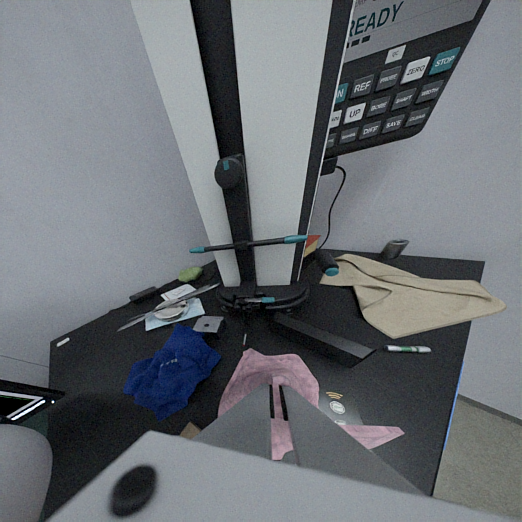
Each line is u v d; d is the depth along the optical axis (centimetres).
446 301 32.1
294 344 31.4
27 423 36.8
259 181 22.4
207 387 28.2
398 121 24.2
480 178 33.2
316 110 16.6
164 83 17.0
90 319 55.6
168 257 62.4
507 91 26.4
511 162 30.1
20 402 26.0
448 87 29.0
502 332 48.2
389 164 39.3
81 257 45.4
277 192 23.0
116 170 40.9
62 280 45.3
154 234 54.7
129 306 57.3
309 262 39.8
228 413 6.8
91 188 39.7
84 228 42.6
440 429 18.6
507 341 48.9
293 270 34.5
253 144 19.5
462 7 17.7
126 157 40.8
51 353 44.8
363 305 33.8
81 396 31.9
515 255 37.1
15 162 31.4
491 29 24.2
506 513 50.8
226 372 29.7
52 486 21.7
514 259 37.6
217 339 35.7
